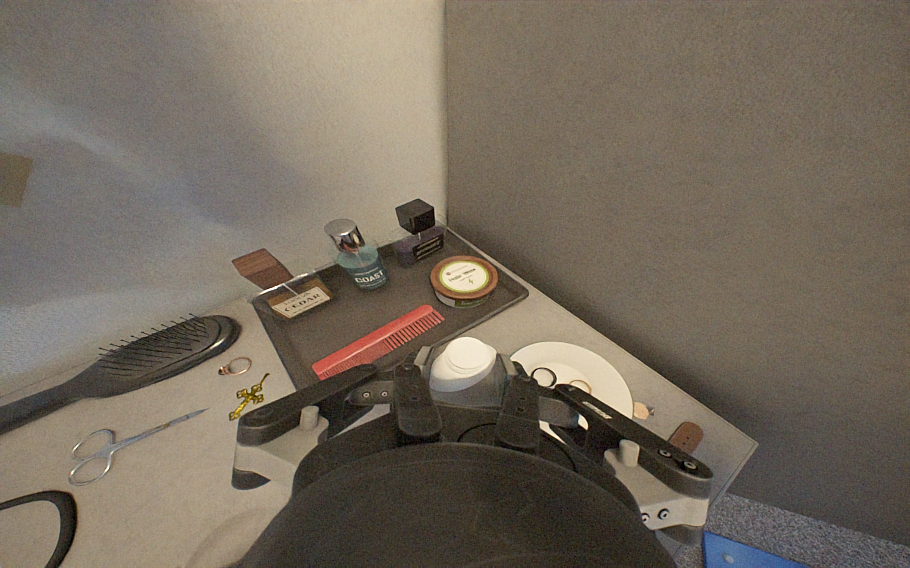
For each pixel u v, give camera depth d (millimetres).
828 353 169
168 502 206
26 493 210
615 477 73
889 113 104
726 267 180
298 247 337
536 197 265
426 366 146
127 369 248
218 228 264
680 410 246
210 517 200
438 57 252
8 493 210
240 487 80
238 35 174
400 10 209
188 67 173
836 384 177
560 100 189
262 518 200
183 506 205
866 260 132
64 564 186
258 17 173
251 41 179
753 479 299
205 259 282
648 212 195
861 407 175
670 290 223
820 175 126
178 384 262
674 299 225
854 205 124
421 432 74
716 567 730
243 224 275
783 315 174
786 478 262
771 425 235
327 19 191
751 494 321
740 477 313
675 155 161
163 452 227
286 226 304
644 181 183
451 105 269
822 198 130
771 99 122
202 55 172
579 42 160
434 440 74
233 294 339
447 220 473
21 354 255
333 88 225
